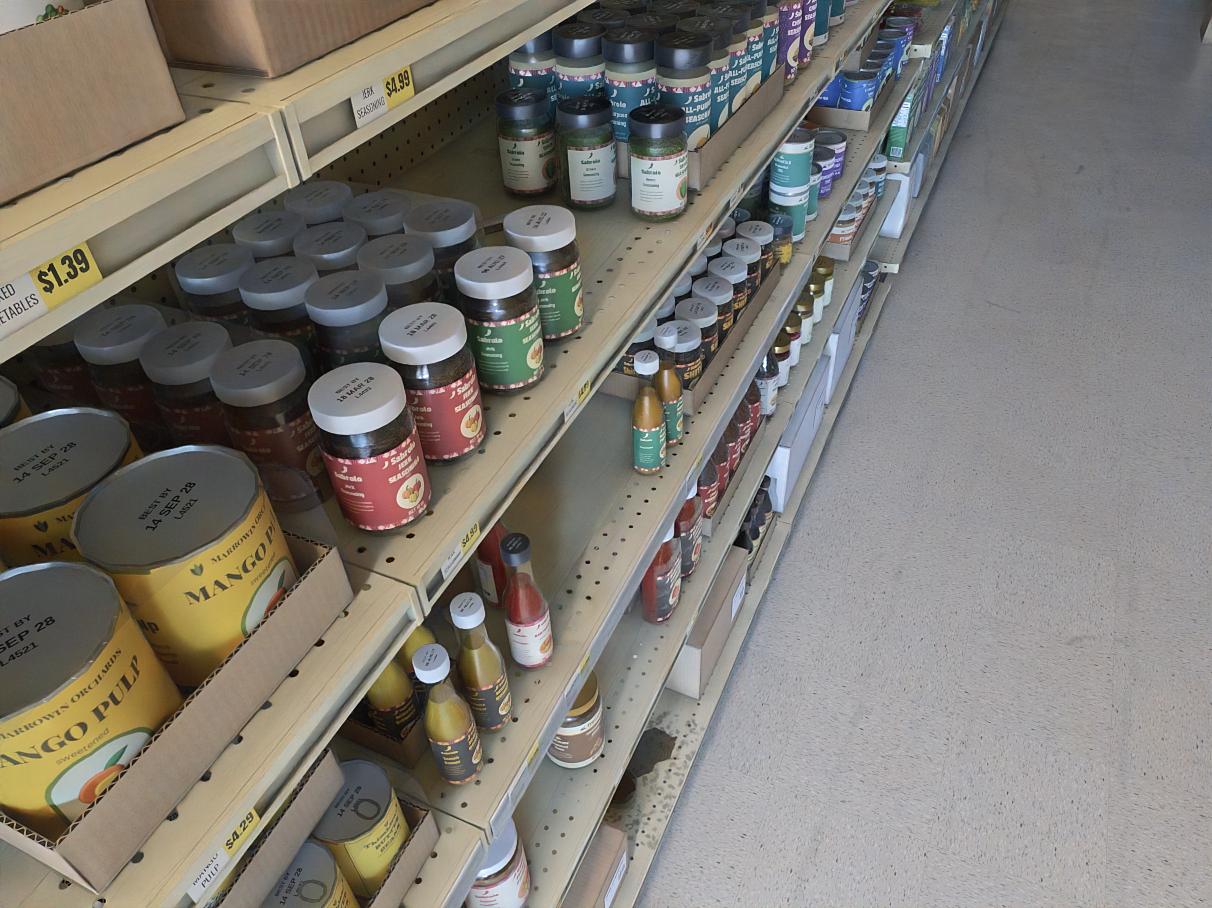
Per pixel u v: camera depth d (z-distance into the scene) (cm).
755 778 180.2
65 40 33.7
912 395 274.0
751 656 202.9
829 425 241.2
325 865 71.7
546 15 60.7
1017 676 195.8
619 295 90.5
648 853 154.5
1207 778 176.1
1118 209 361.6
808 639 205.8
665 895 163.5
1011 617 208.1
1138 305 306.9
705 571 155.8
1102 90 463.6
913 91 273.8
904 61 245.2
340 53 46.3
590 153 100.4
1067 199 370.4
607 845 142.8
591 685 121.2
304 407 64.6
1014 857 166.0
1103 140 414.8
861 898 161.6
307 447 65.1
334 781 74.7
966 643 203.1
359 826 74.0
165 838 48.7
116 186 34.4
